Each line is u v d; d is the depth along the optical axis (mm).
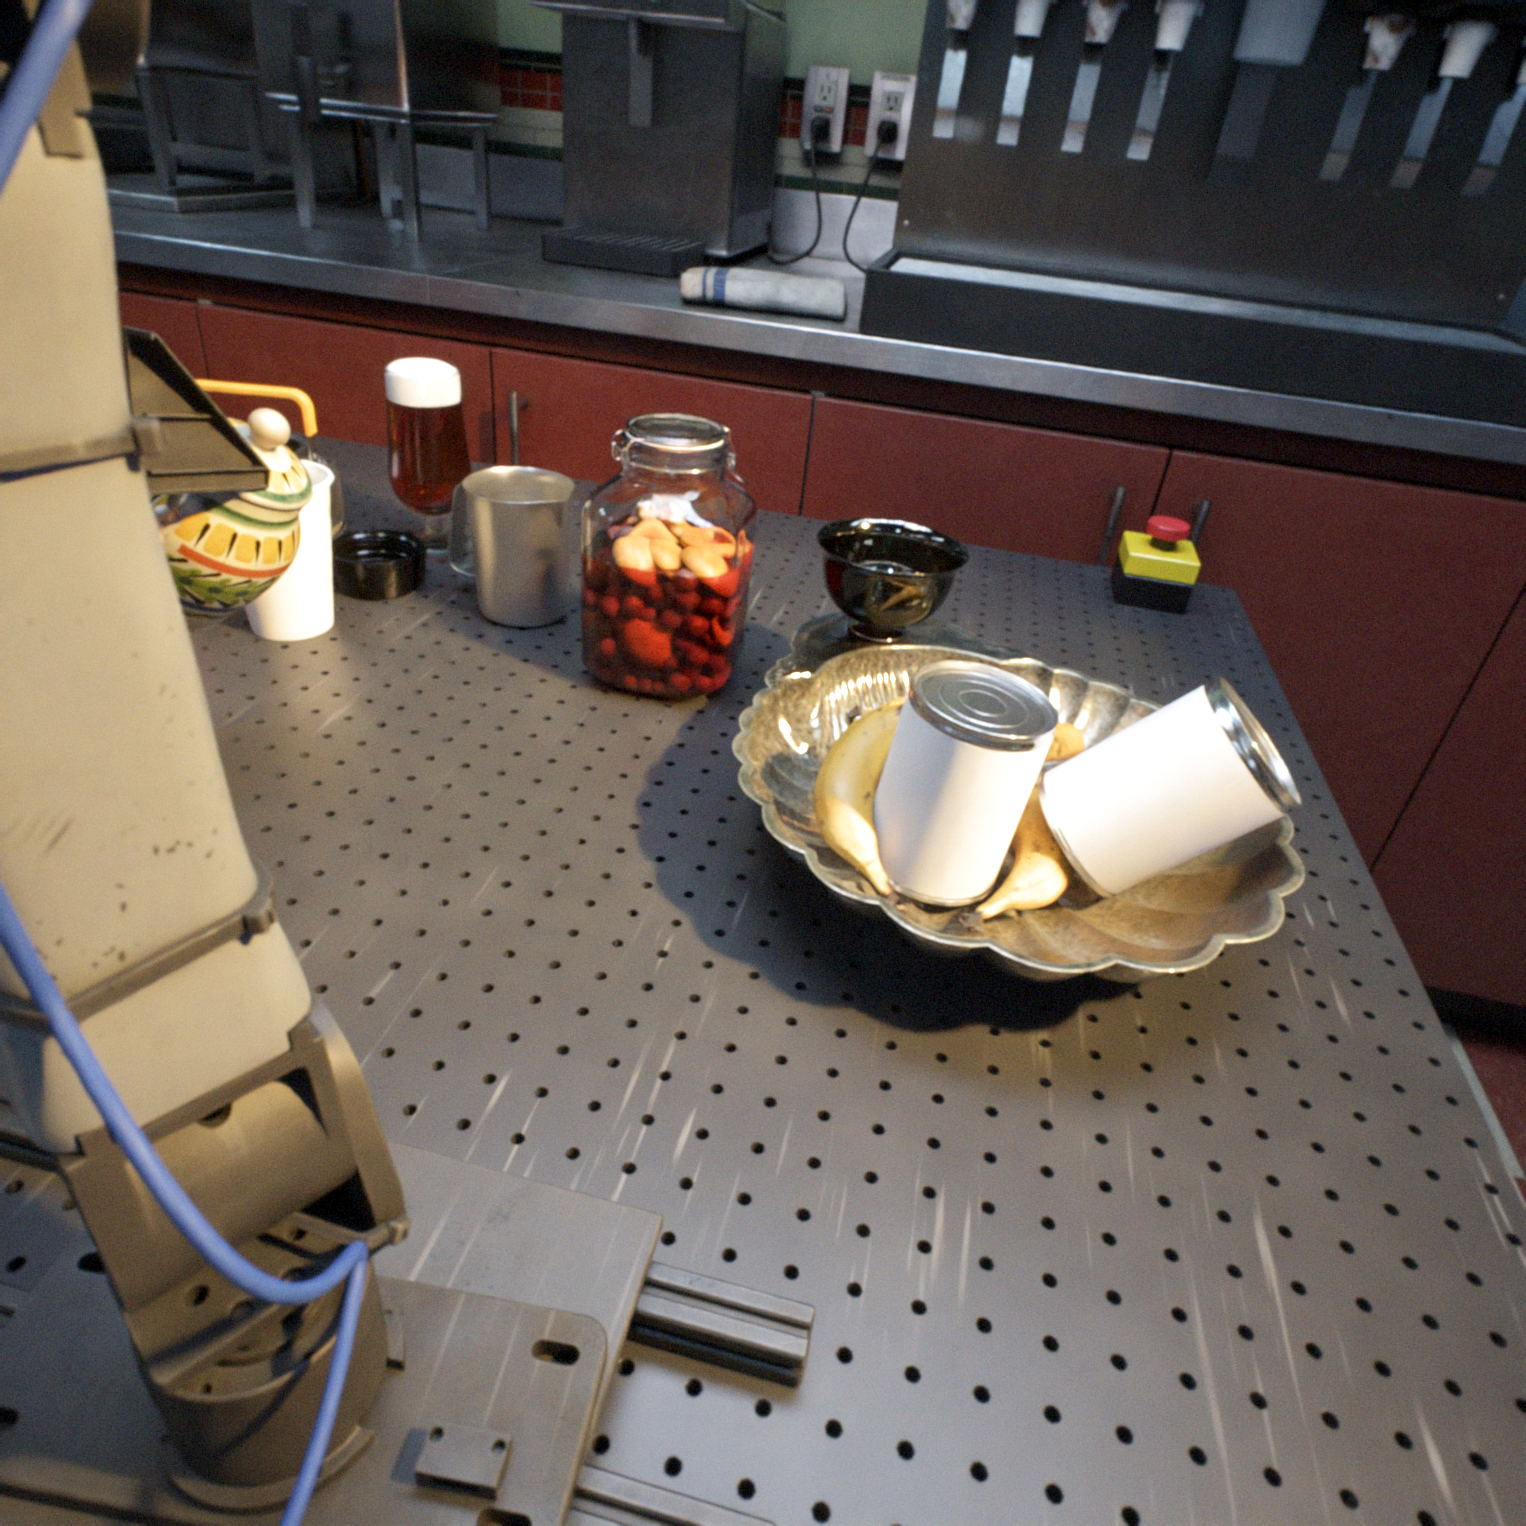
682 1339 360
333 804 616
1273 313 1186
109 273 169
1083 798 547
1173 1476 345
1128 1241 418
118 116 1919
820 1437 345
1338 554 1170
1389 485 1121
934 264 1291
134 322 1362
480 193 1625
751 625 889
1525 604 1152
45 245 157
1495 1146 478
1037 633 932
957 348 1144
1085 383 1127
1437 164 1167
